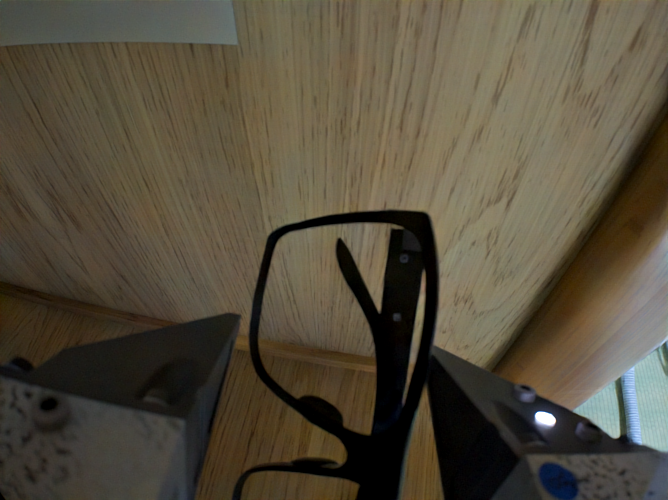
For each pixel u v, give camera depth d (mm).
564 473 67
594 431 80
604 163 175
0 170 244
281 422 335
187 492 71
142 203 247
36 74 180
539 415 91
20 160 233
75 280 349
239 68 168
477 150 183
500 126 171
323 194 219
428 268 116
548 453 74
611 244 193
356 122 181
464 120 172
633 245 183
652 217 168
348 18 146
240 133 195
